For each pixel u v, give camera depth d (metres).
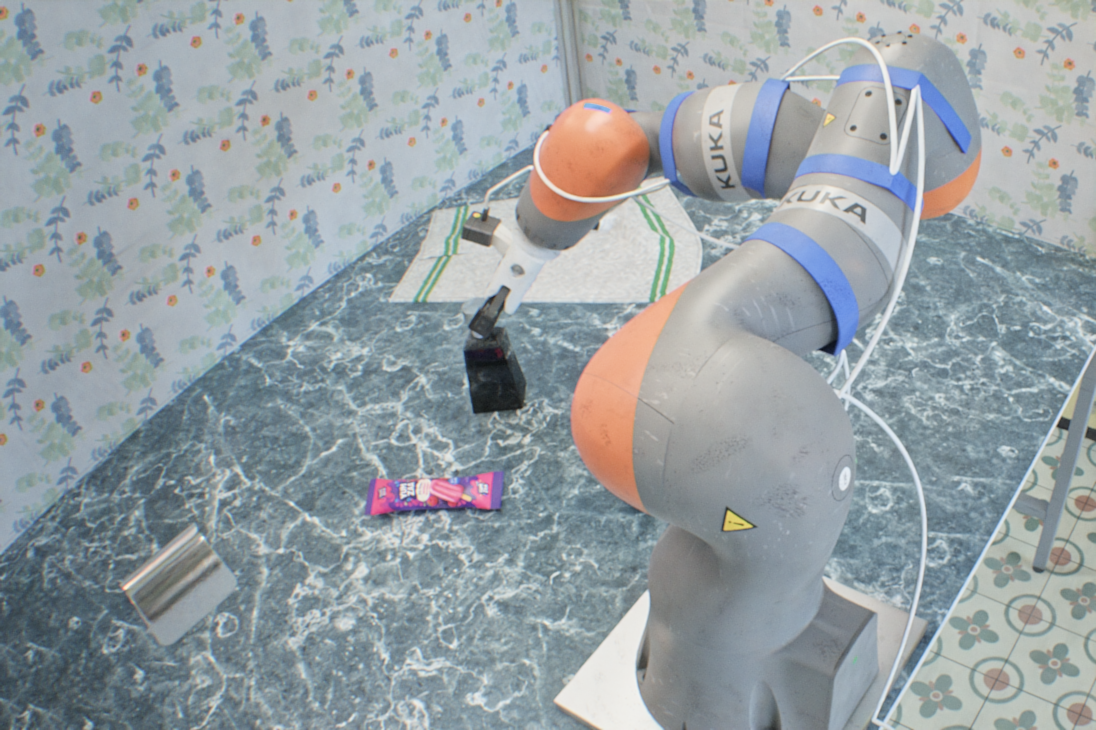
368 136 1.557
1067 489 2.014
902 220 0.851
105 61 1.005
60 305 1.077
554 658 1.038
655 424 0.705
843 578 1.141
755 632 0.842
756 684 0.894
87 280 1.112
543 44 1.879
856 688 0.955
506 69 1.813
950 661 2.043
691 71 1.851
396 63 1.544
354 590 1.088
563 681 1.016
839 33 1.639
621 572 1.135
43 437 1.106
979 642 2.081
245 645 1.009
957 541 1.187
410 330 1.480
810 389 0.732
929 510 1.225
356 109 1.504
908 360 1.446
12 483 1.064
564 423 1.325
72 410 1.149
